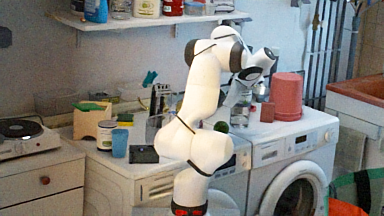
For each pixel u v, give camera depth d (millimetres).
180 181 2309
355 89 4218
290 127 3286
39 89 2945
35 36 2875
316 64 4317
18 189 2529
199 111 2294
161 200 2704
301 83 3370
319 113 3546
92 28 2726
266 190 3184
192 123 2308
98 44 3117
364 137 3968
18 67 2850
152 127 2795
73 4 2872
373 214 2125
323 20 4164
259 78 2936
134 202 2590
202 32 3579
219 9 3281
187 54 2418
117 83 3246
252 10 3824
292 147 3257
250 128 3207
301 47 4225
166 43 3414
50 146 2663
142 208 2571
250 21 3676
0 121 2706
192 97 2302
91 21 2786
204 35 3594
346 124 4114
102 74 3170
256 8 3844
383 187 1981
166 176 2689
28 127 2680
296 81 3338
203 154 2274
